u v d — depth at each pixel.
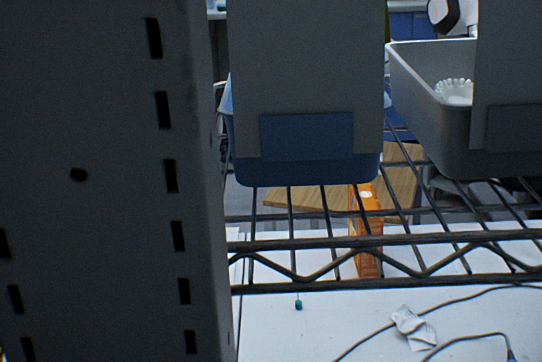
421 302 0.863
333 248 0.290
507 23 0.346
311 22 0.345
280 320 0.837
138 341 0.226
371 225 0.876
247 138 0.367
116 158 0.198
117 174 0.200
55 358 0.229
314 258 0.980
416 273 0.297
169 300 0.220
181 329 0.225
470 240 0.289
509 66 0.354
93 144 0.196
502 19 0.346
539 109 0.361
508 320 0.820
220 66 3.667
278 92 0.358
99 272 0.215
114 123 0.193
